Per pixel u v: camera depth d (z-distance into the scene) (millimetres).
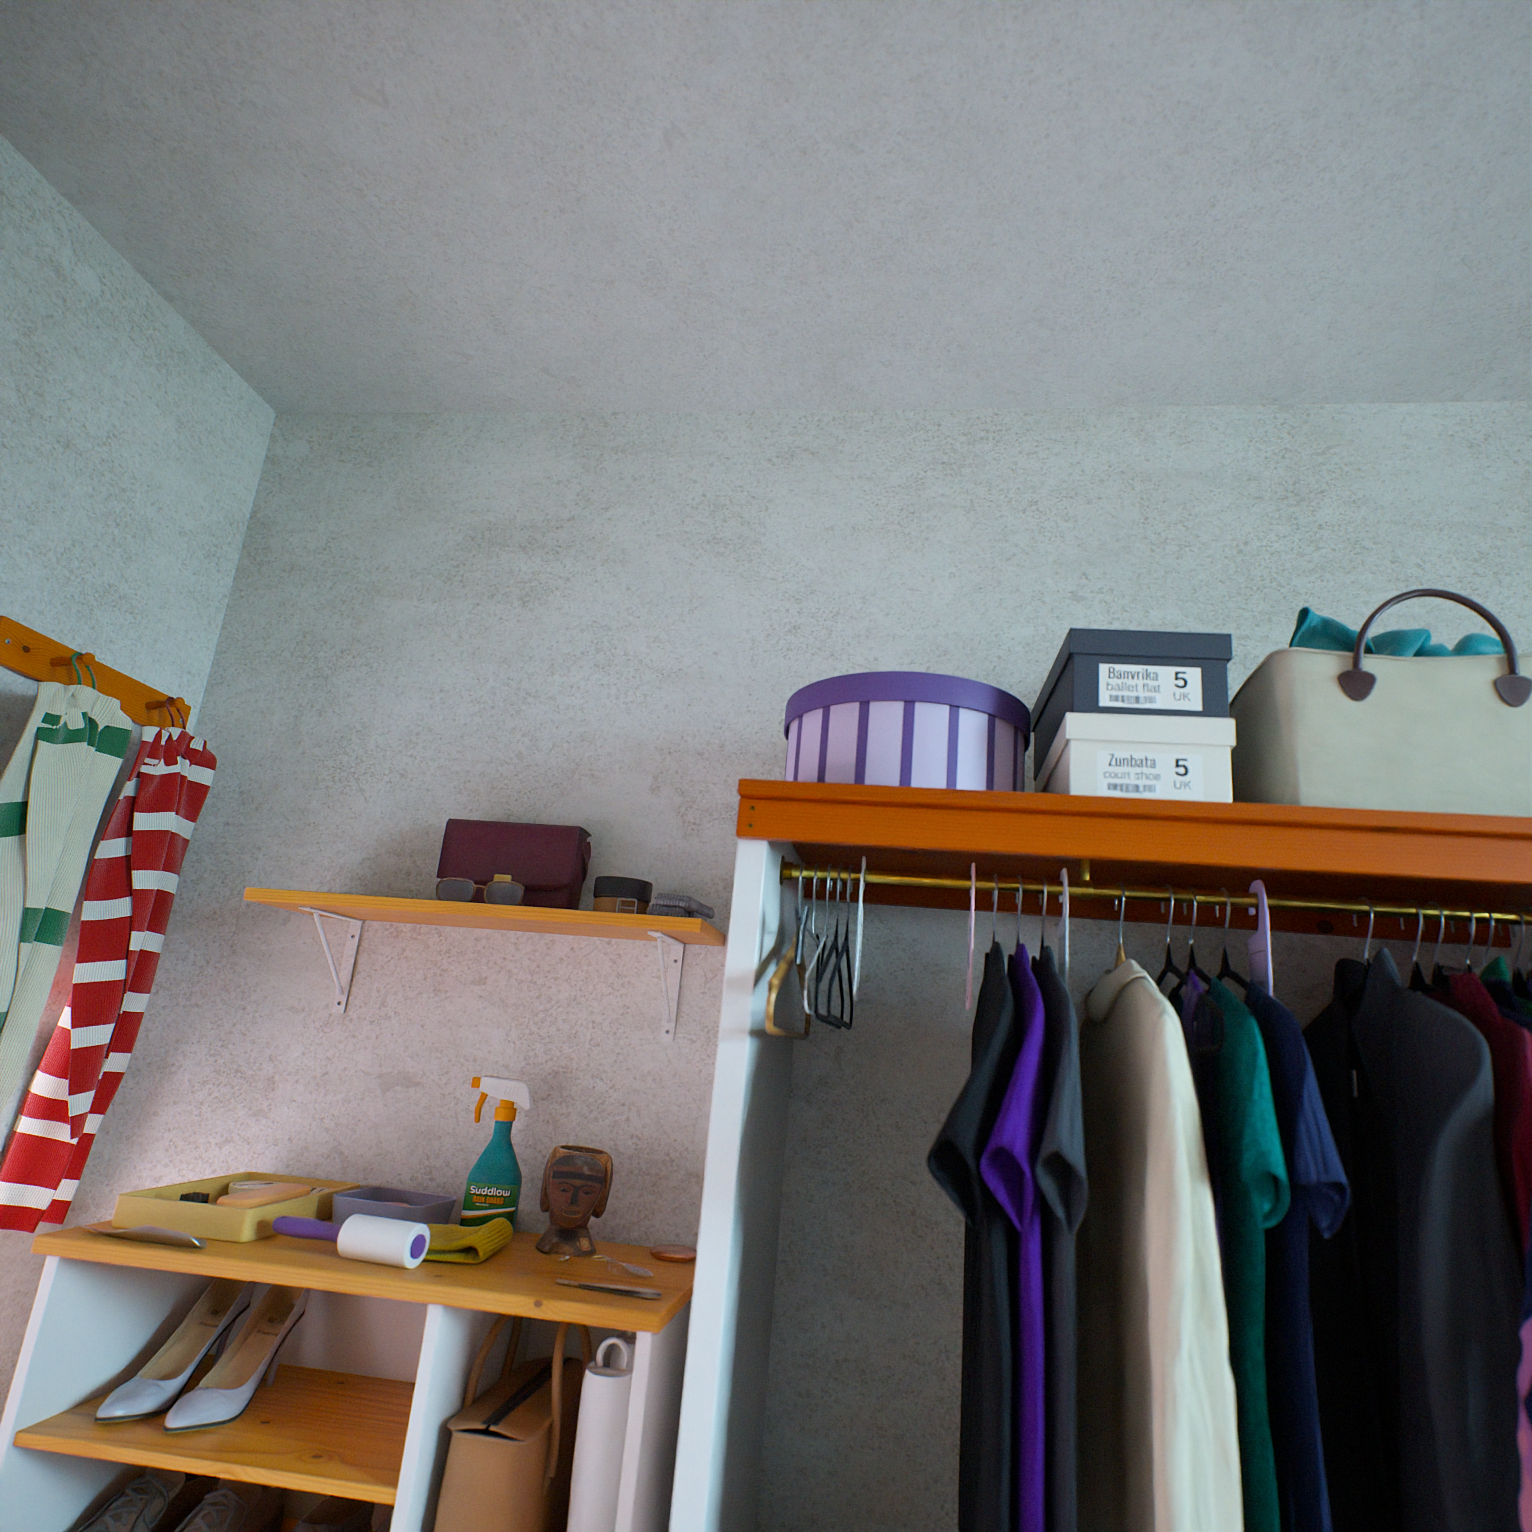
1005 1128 968
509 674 1835
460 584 1904
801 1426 1430
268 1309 1460
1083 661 1226
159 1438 1235
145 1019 1737
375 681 1868
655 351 1787
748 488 1880
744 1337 1215
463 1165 1595
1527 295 1504
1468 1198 961
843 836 1173
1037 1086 1016
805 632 1780
